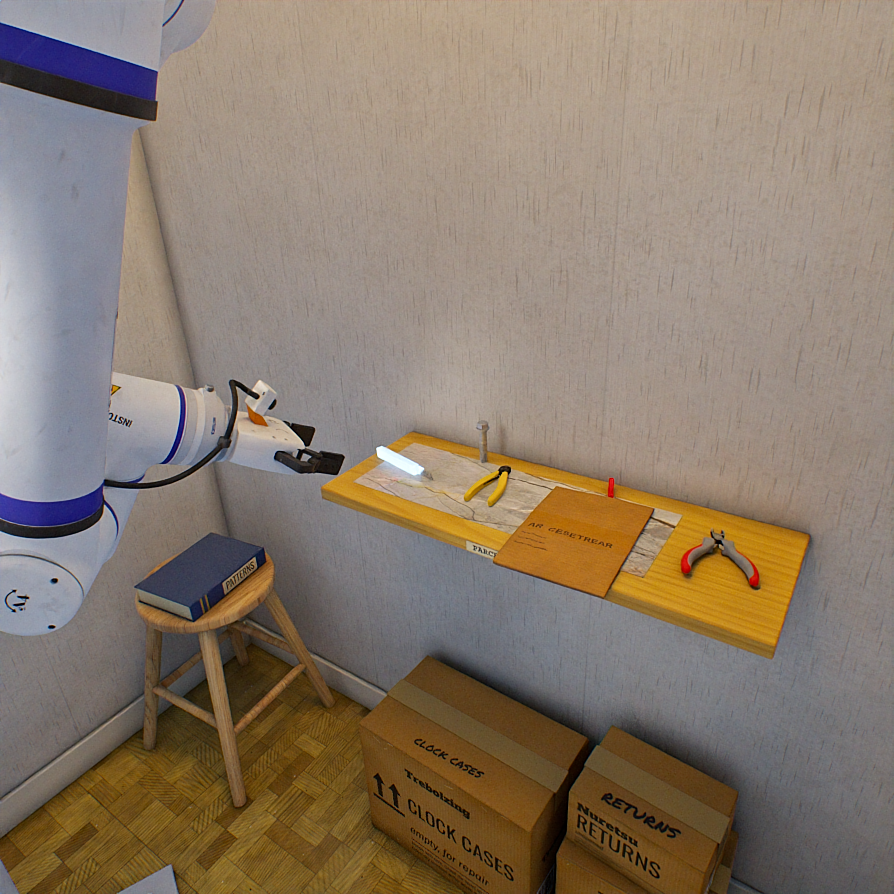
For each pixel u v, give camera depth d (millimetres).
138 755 1554
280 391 1377
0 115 478
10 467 583
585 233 874
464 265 1001
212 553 1447
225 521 1717
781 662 953
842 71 660
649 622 1061
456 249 998
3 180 493
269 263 1246
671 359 873
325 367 1268
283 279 1240
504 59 847
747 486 881
